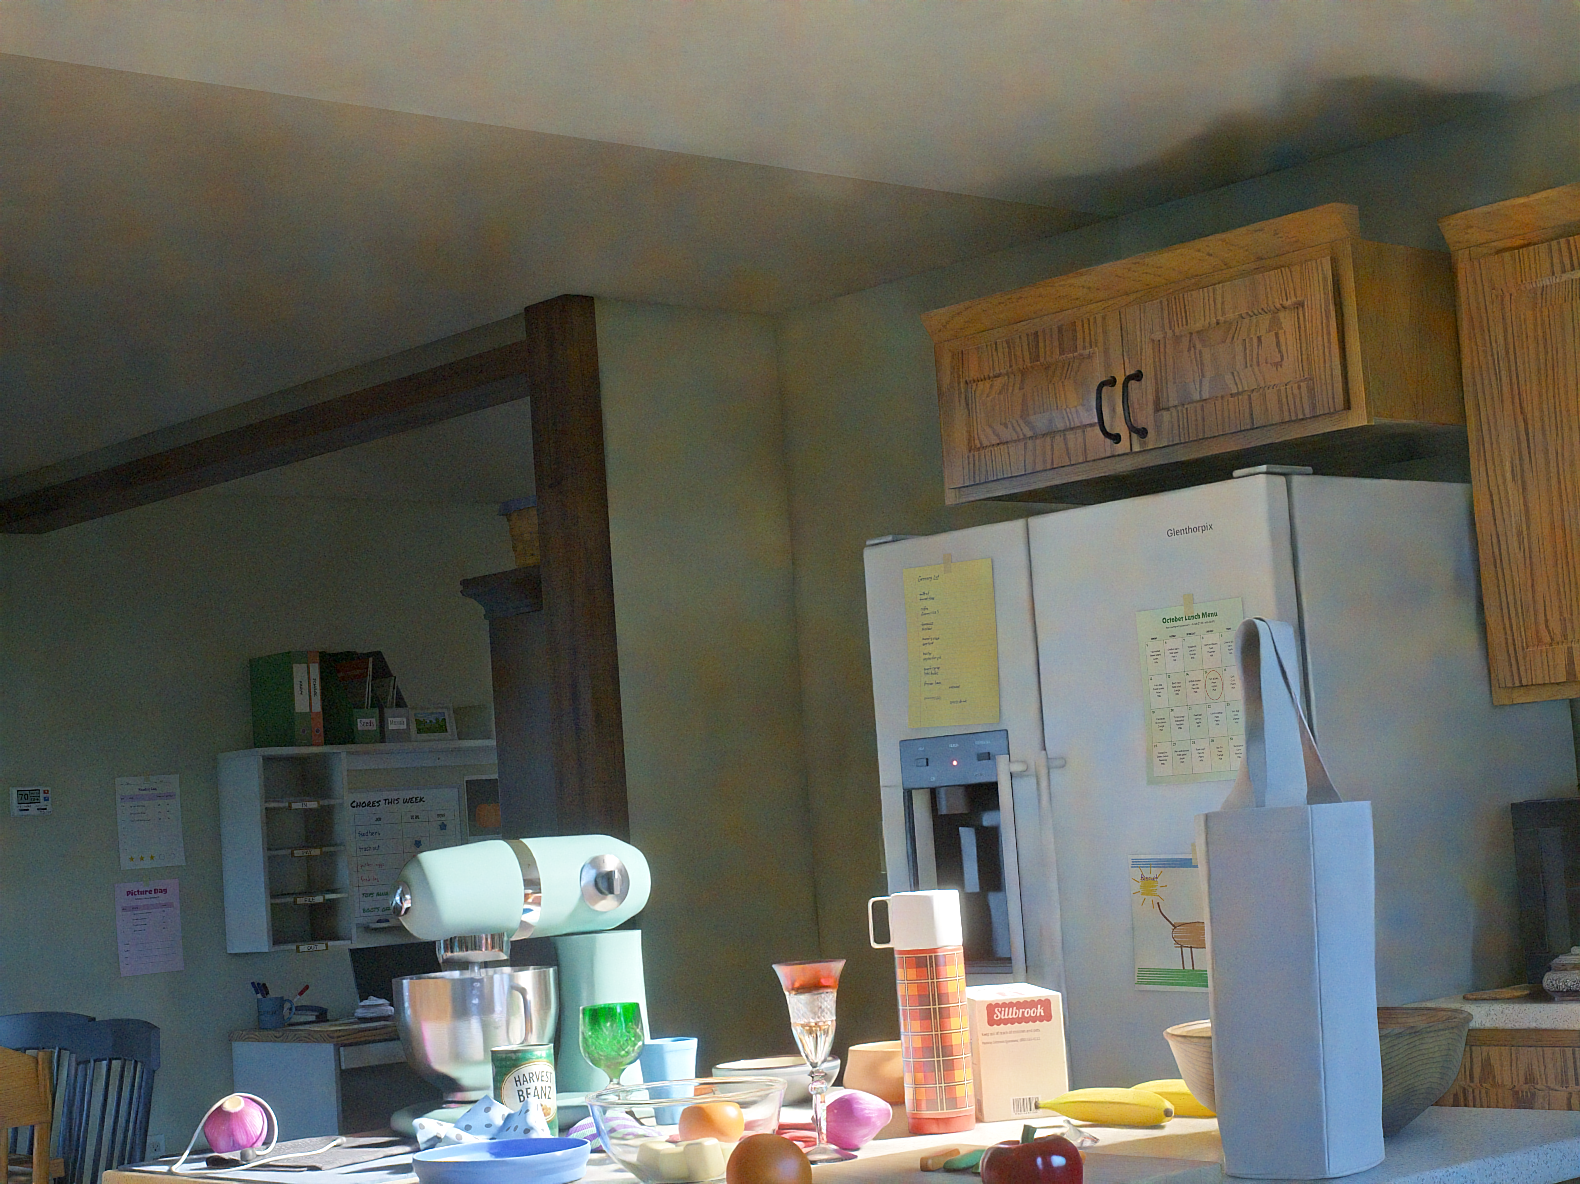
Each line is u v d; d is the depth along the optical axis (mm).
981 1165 2116
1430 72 4548
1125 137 4840
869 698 6024
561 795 5843
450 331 6179
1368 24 4236
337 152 4555
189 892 8339
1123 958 4372
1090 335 4737
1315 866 2372
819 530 6150
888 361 5984
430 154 4611
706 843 5956
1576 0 4187
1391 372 4384
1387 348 4384
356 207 4947
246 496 8631
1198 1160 2372
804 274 5830
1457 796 4411
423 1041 3209
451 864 3245
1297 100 4668
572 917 3322
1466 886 4400
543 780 6092
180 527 8461
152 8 3731
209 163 4566
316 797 8572
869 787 6023
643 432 5970
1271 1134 2379
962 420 4969
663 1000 5827
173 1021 8253
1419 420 4421
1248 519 4187
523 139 4558
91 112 4213
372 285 5626
